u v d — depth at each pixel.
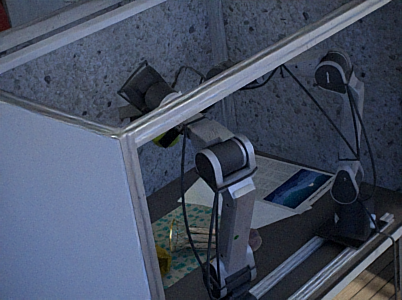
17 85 1.856
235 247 1.545
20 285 1.715
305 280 1.829
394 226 1.967
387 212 2.025
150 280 1.362
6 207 1.600
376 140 2.079
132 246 1.333
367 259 1.925
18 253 1.653
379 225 1.933
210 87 1.367
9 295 1.779
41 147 1.402
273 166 2.307
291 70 1.776
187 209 2.163
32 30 1.825
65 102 1.969
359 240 1.891
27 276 1.671
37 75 1.891
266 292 1.810
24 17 4.838
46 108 1.385
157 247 1.937
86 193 1.363
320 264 1.873
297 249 1.938
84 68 1.988
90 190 1.350
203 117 1.508
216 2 2.246
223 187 1.440
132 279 1.379
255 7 2.172
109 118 2.085
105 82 2.047
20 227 1.595
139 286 1.373
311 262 1.885
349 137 1.802
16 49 1.833
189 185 2.277
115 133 1.272
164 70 2.191
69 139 1.327
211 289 1.616
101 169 1.298
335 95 2.110
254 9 2.177
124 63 2.080
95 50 2.000
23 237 1.605
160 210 2.180
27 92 1.881
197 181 2.290
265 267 1.892
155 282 1.380
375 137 2.077
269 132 2.339
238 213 1.479
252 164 1.479
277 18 2.135
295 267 1.872
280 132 2.308
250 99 2.335
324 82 1.737
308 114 2.204
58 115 1.350
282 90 2.233
